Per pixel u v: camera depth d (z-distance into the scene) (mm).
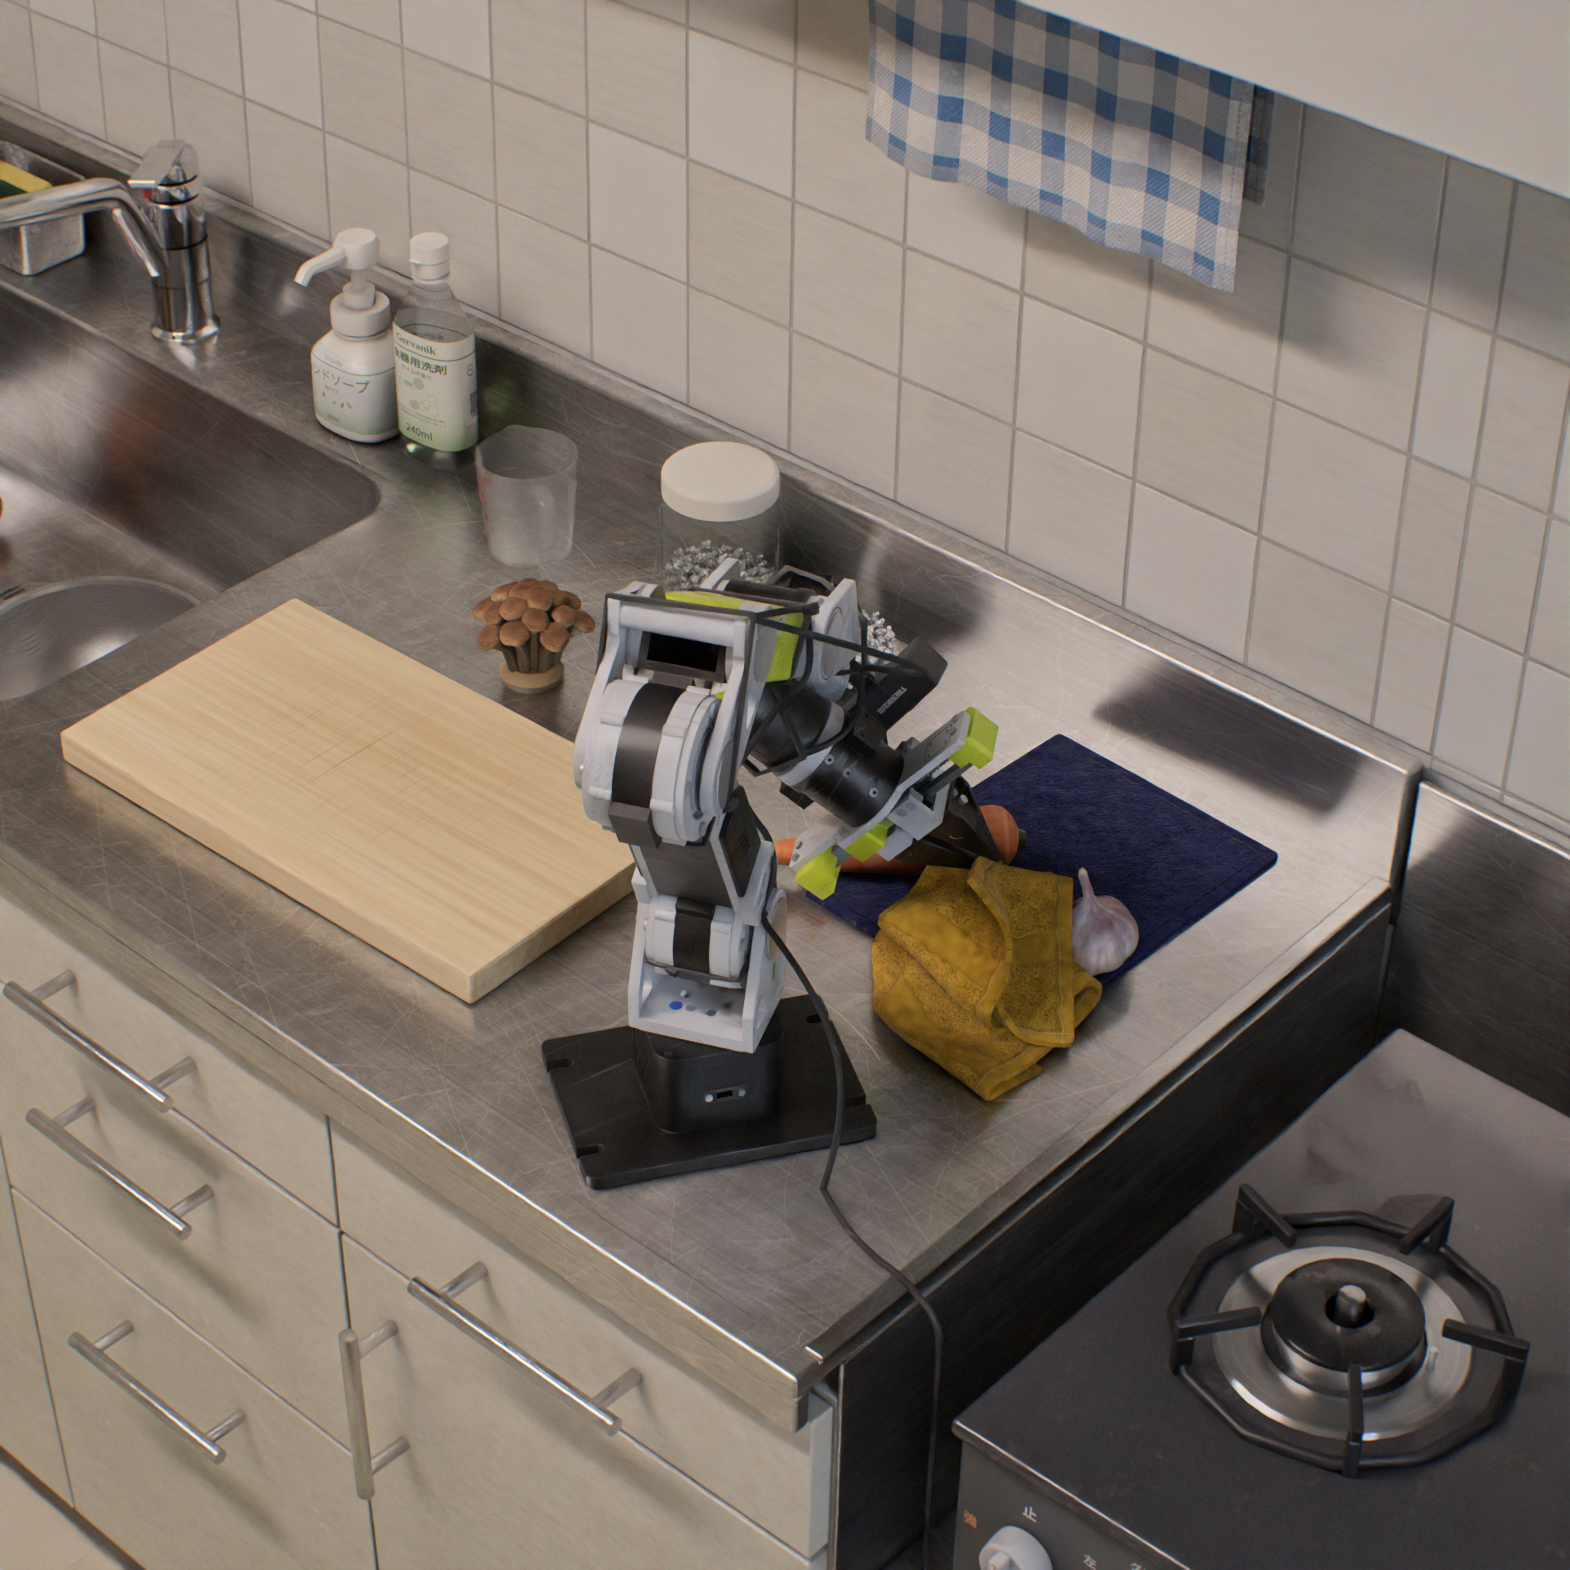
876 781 1917
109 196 2563
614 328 2434
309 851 2076
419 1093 1925
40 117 2869
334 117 2556
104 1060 2096
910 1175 1874
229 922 2055
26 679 2565
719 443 2323
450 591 2377
